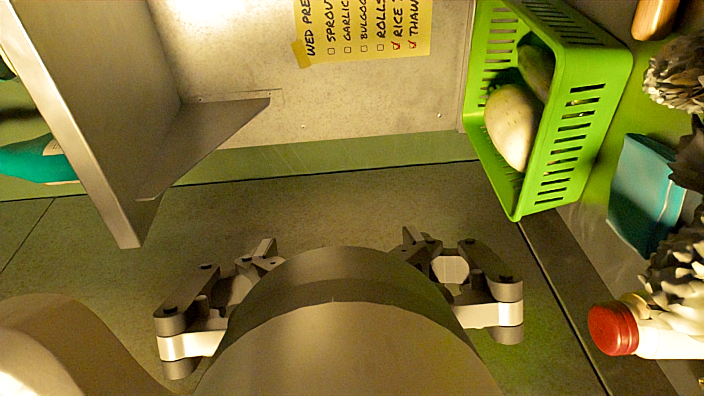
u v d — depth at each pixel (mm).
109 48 471
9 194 765
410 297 100
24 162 515
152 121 566
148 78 564
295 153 763
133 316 566
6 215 739
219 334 154
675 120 362
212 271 196
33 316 78
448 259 206
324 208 715
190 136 602
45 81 371
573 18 461
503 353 503
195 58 637
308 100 697
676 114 360
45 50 364
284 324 85
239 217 707
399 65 672
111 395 80
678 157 132
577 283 575
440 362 73
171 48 624
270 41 630
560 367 486
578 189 506
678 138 360
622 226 413
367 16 619
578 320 532
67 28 398
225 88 671
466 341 96
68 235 693
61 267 639
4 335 72
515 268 600
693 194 350
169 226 698
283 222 693
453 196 724
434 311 99
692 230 109
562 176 485
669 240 125
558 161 507
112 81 471
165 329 151
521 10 452
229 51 635
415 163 800
